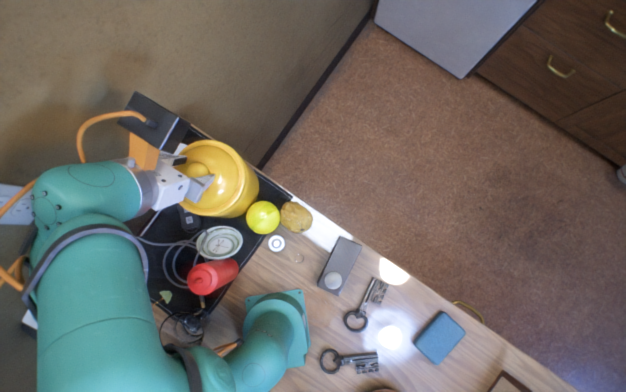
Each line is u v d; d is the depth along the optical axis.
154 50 0.587
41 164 0.526
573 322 1.640
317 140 1.704
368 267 0.749
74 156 0.575
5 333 0.706
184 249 0.752
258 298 0.739
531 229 1.671
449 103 1.715
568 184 1.686
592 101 1.359
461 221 1.674
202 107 0.843
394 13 1.556
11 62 0.400
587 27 1.114
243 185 0.604
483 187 1.686
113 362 0.220
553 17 1.154
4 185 0.486
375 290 0.734
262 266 0.749
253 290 0.746
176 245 0.752
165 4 0.547
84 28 0.453
